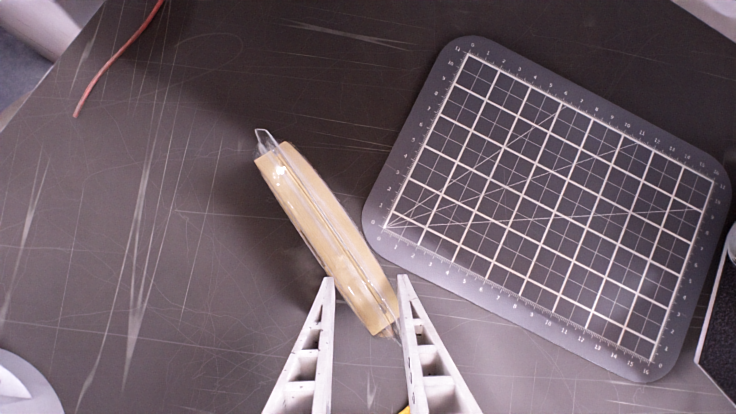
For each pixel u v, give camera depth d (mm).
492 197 334
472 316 324
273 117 330
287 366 158
